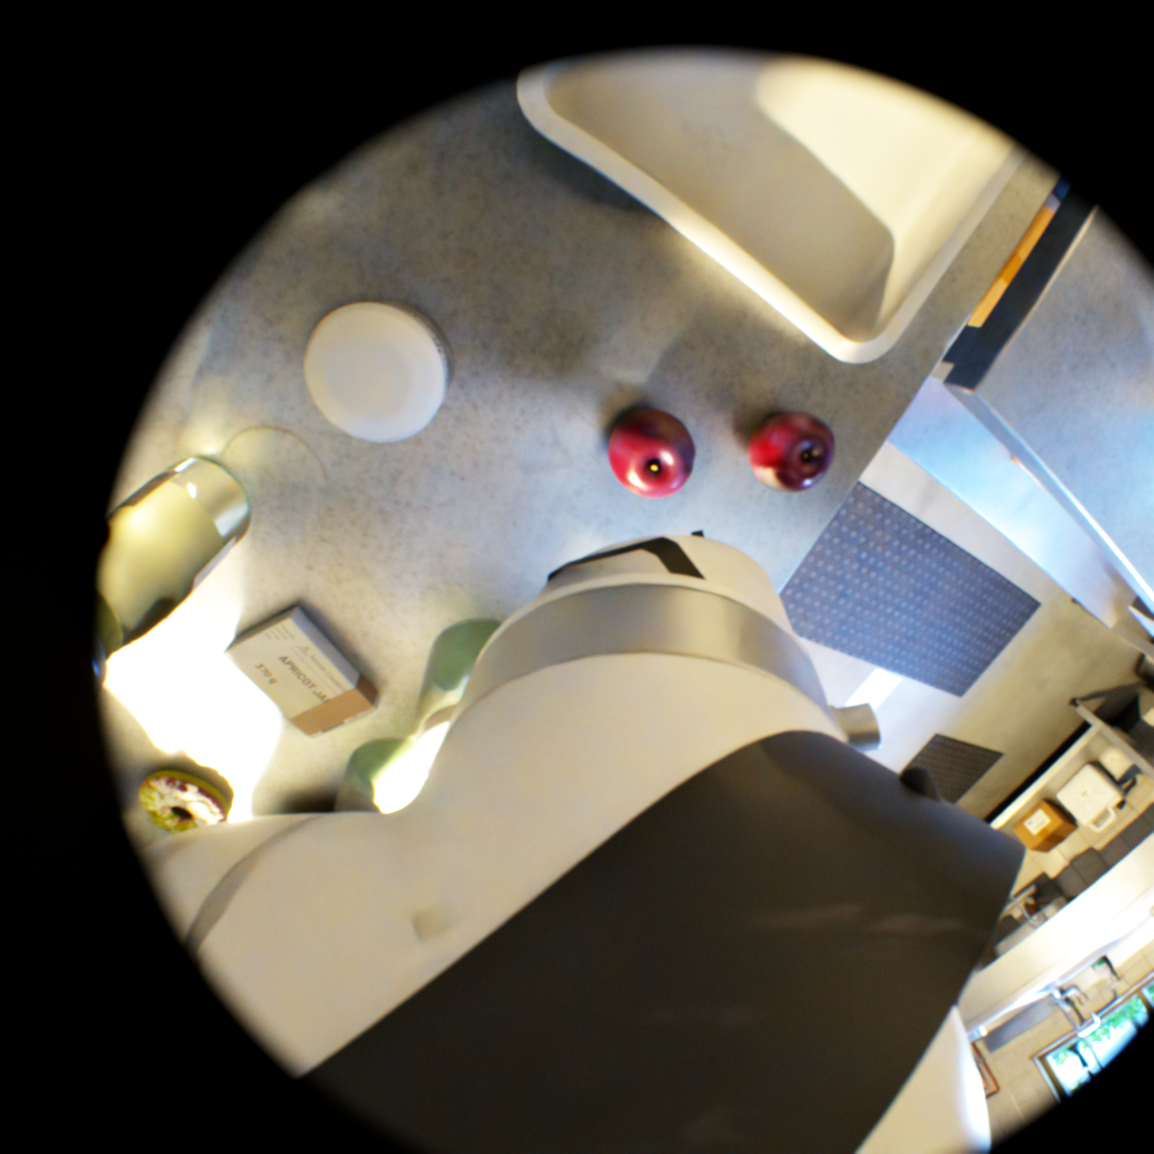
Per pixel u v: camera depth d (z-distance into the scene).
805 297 0.290
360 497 0.290
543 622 0.085
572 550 0.347
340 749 0.385
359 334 0.198
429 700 0.383
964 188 0.252
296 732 0.366
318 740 0.375
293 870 0.050
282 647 0.310
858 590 1.577
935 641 1.812
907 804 0.057
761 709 0.069
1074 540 1.439
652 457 0.277
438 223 0.227
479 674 0.086
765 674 0.077
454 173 0.216
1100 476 0.438
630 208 0.246
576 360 0.283
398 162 0.205
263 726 0.355
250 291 0.215
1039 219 0.712
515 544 0.334
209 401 0.236
